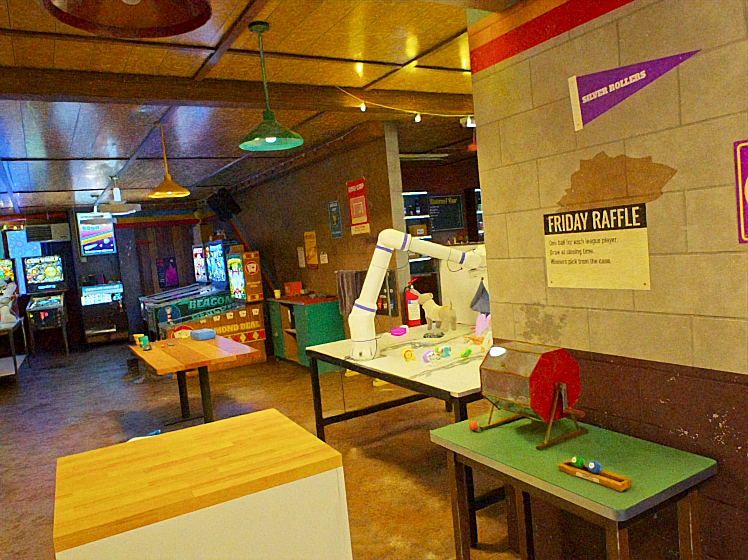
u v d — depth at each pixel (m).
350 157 6.413
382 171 5.872
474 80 2.589
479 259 3.781
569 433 2.131
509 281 2.553
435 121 6.036
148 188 9.184
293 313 7.096
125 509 1.472
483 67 2.530
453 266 4.795
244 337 7.884
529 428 2.257
